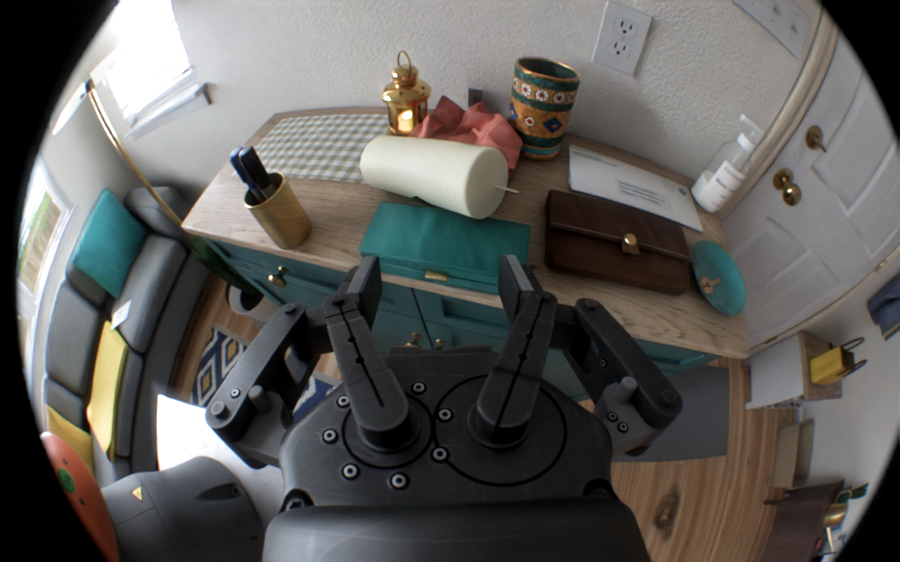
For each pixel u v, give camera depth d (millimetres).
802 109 155
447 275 270
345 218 334
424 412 64
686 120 333
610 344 85
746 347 270
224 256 444
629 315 289
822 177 221
